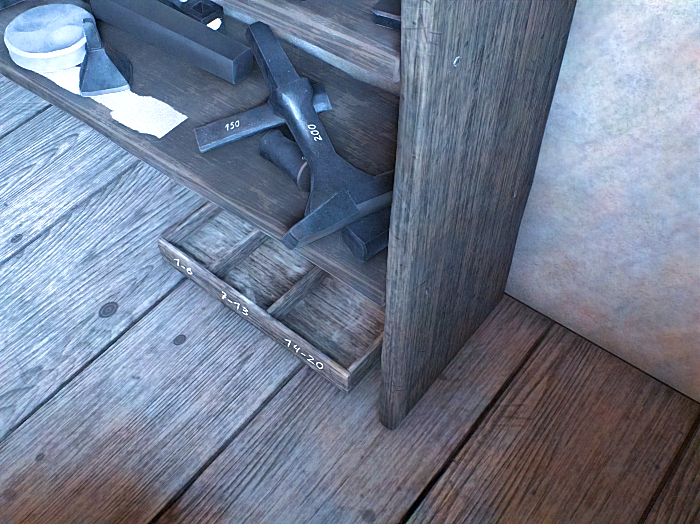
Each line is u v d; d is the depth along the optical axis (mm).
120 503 897
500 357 1015
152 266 1106
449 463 939
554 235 949
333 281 1078
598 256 925
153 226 1152
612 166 830
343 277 795
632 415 964
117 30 1036
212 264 1054
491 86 657
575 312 1013
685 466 923
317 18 595
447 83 583
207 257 1104
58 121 1292
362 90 958
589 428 954
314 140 804
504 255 965
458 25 550
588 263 943
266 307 1052
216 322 1048
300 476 917
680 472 919
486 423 958
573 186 881
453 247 786
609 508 893
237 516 888
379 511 891
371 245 778
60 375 999
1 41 1023
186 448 938
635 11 706
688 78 715
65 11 1016
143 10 993
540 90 766
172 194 1191
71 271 1101
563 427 954
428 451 936
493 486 909
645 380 994
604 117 798
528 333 1038
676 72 719
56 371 1003
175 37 973
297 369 1012
